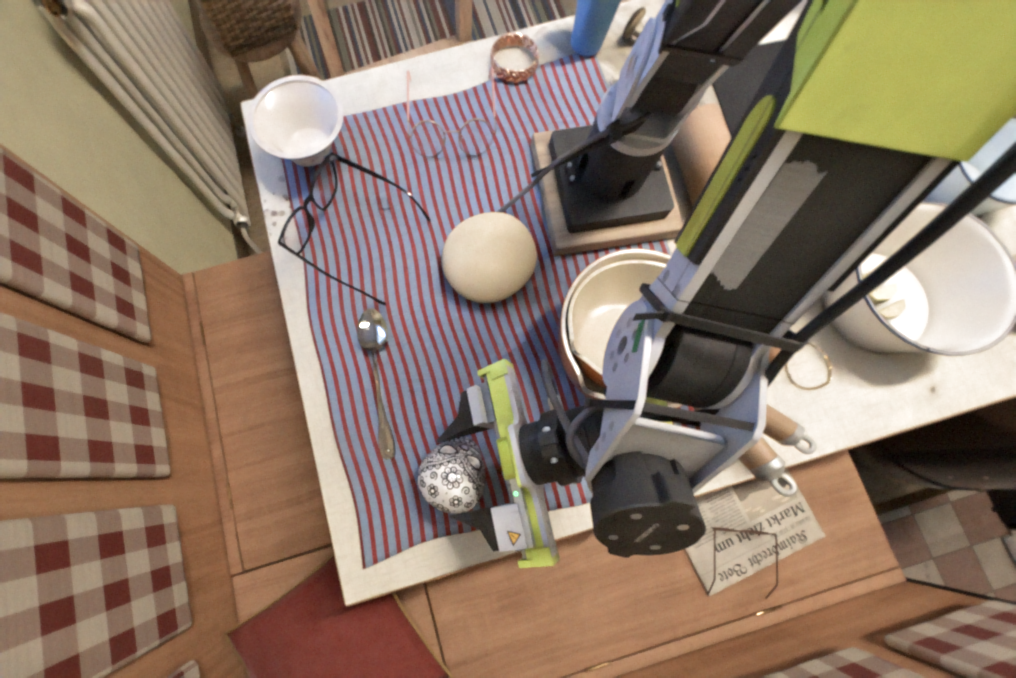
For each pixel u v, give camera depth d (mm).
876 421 411
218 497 731
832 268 143
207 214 1079
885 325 367
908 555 1104
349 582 389
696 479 207
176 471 642
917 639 526
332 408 419
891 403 414
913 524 1119
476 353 428
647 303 190
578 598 693
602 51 495
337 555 394
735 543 699
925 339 414
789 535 700
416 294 441
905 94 106
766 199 132
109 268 591
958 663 472
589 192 424
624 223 431
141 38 771
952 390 415
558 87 485
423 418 416
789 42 120
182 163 929
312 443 414
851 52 102
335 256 449
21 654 356
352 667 589
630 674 666
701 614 686
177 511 620
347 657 591
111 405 527
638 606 690
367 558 392
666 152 469
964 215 114
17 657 352
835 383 418
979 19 94
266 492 732
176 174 969
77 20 684
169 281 763
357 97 488
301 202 462
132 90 802
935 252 413
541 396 419
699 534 188
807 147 120
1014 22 93
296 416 756
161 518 561
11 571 365
